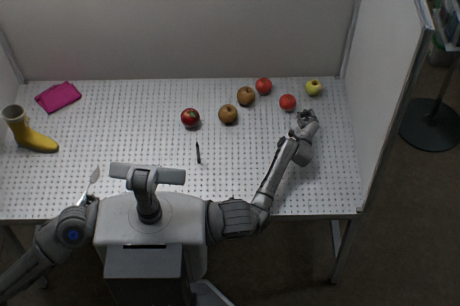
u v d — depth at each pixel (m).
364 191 2.206
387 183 3.100
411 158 3.194
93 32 2.347
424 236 2.914
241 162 2.316
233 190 2.239
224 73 2.558
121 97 2.520
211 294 2.473
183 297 1.567
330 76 2.585
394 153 3.214
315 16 2.297
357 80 2.299
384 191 3.071
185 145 2.367
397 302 2.714
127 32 2.350
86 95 2.535
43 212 2.187
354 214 2.180
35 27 2.319
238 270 2.814
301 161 2.194
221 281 2.781
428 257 2.847
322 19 2.310
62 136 2.397
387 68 1.847
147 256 1.489
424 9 1.464
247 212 1.672
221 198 2.219
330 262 2.835
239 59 2.488
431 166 3.162
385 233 2.926
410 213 2.992
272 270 2.813
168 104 2.495
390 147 1.829
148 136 2.395
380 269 2.812
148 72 2.545
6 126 2.407
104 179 2.272
